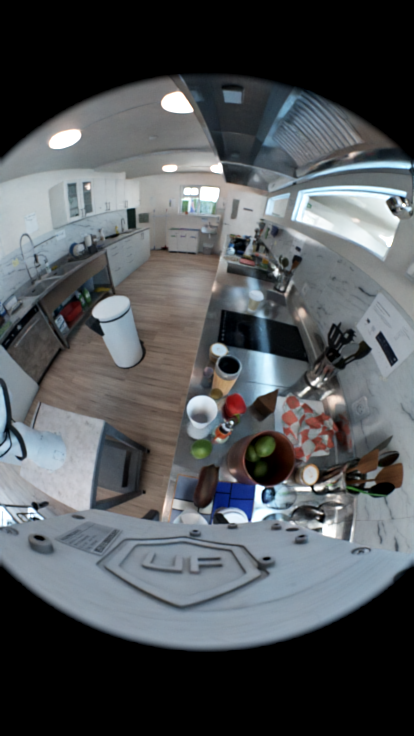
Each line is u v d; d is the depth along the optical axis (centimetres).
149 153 100.0
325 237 72.6
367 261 42.4
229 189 258.9
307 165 46.1
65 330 163.6
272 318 100.3
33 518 35.3
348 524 24.4
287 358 80.1
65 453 41.4
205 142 77.9
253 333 87.9
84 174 94.3
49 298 119.6
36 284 124.6
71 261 163.4
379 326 40.2
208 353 76.4
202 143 81.0
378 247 249.6
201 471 42.7
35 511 41.6
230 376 49.6
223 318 92.9
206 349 77.8
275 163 70.0
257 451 42.1
